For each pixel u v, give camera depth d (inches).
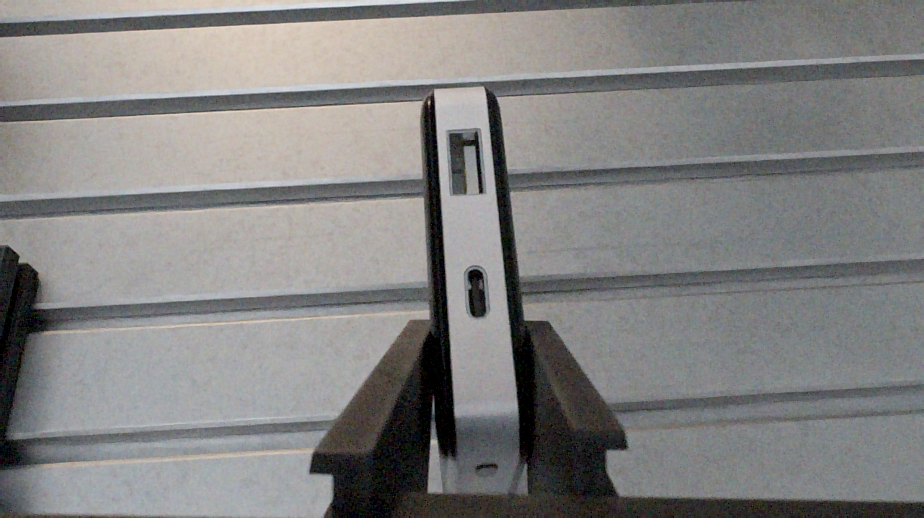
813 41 11.93
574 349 9.60
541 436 3.75
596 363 9.51
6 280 9.33
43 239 10.39
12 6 12.39
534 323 5.22
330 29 12.11
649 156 10.95
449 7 12.58
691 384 9.38
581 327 9.74
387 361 3.76
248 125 11.25
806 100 11.39
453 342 4.41
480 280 4.76
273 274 10.12
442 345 4.44
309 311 10.38
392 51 11.89
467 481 4.88
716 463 8.93
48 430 9.17
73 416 9.25
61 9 12.35
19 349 9.53
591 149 11.01
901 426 9.12
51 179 10.84
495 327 4.45
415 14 12.67
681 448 9.02
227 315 10.36
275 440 9.57
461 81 11.67
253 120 11.29
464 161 5.21
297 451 9.04
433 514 2.35
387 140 11.11
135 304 10.01
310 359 9.56
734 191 10.66
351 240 10.35
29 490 8.85
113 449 9.53
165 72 11.73
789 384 9.37
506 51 11.88
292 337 9.70
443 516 2.33
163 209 11.14
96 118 11.33
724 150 10.99
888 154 11.03
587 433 2.53
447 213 4.81
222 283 10.06
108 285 10.06
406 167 10.89
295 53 11.89
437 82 11.66
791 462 8.93
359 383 9.41
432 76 11.66
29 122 11.30
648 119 11.25
